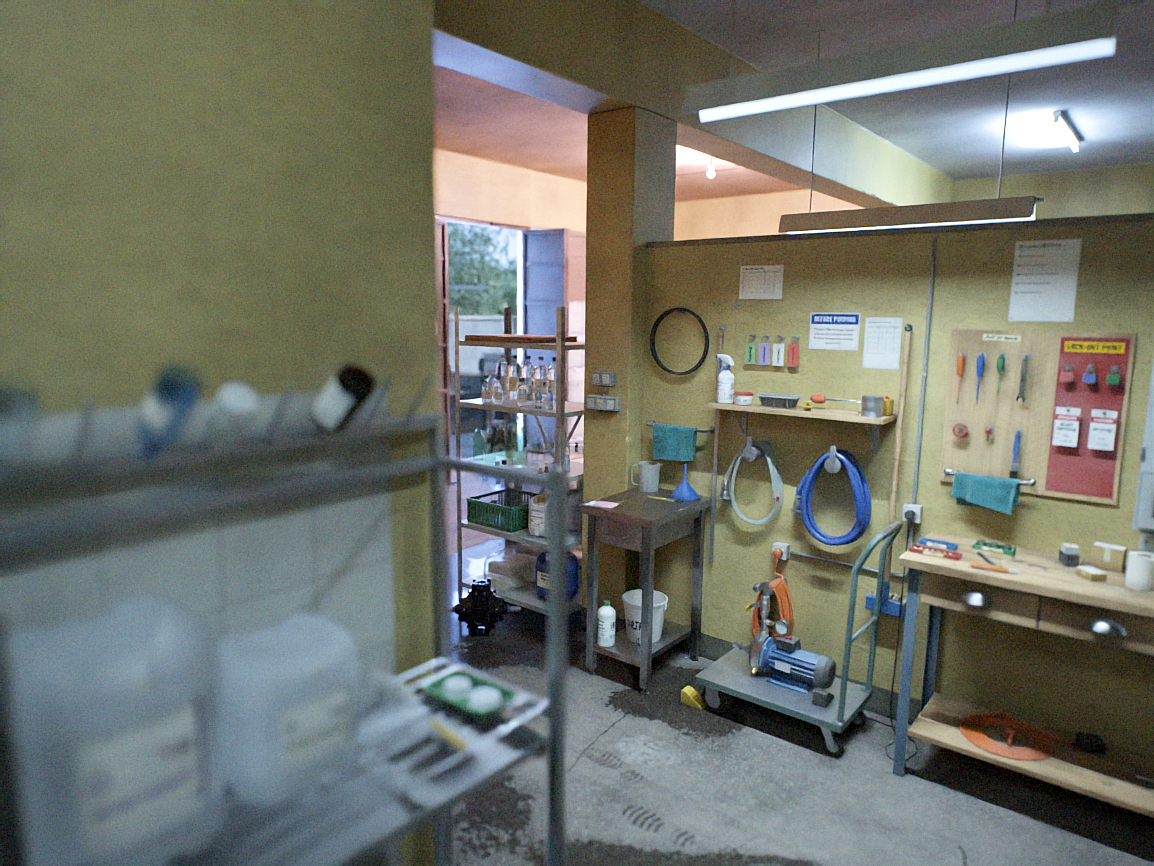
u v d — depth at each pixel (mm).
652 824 2671
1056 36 1956
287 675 1238
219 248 1389
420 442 1803
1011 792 2874
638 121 3750
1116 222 2686
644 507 3615
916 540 3237
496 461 4444
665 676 3763
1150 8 3683
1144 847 2582
